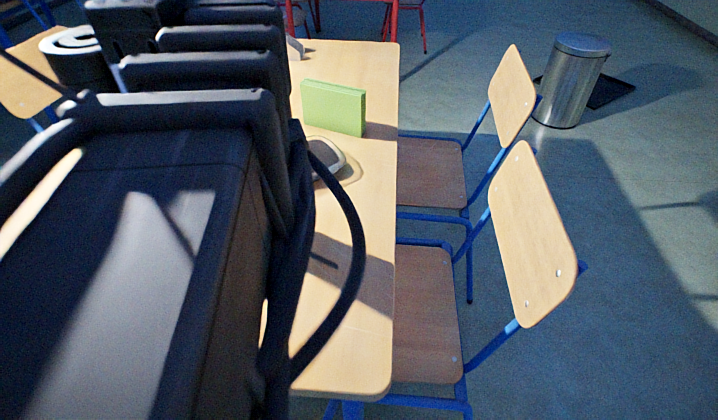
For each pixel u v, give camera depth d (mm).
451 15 3911
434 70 2951
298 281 125
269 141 114
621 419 1159
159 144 103
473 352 1310
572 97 2201
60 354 61
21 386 57
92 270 73
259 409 107
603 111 2507
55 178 807
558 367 1274
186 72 132
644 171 2045
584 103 2254
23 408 55
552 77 2208
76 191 89
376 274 630
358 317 572
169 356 61
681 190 1933
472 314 1416
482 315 1413
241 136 107
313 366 518
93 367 59
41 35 1196
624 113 2489
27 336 63
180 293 69
